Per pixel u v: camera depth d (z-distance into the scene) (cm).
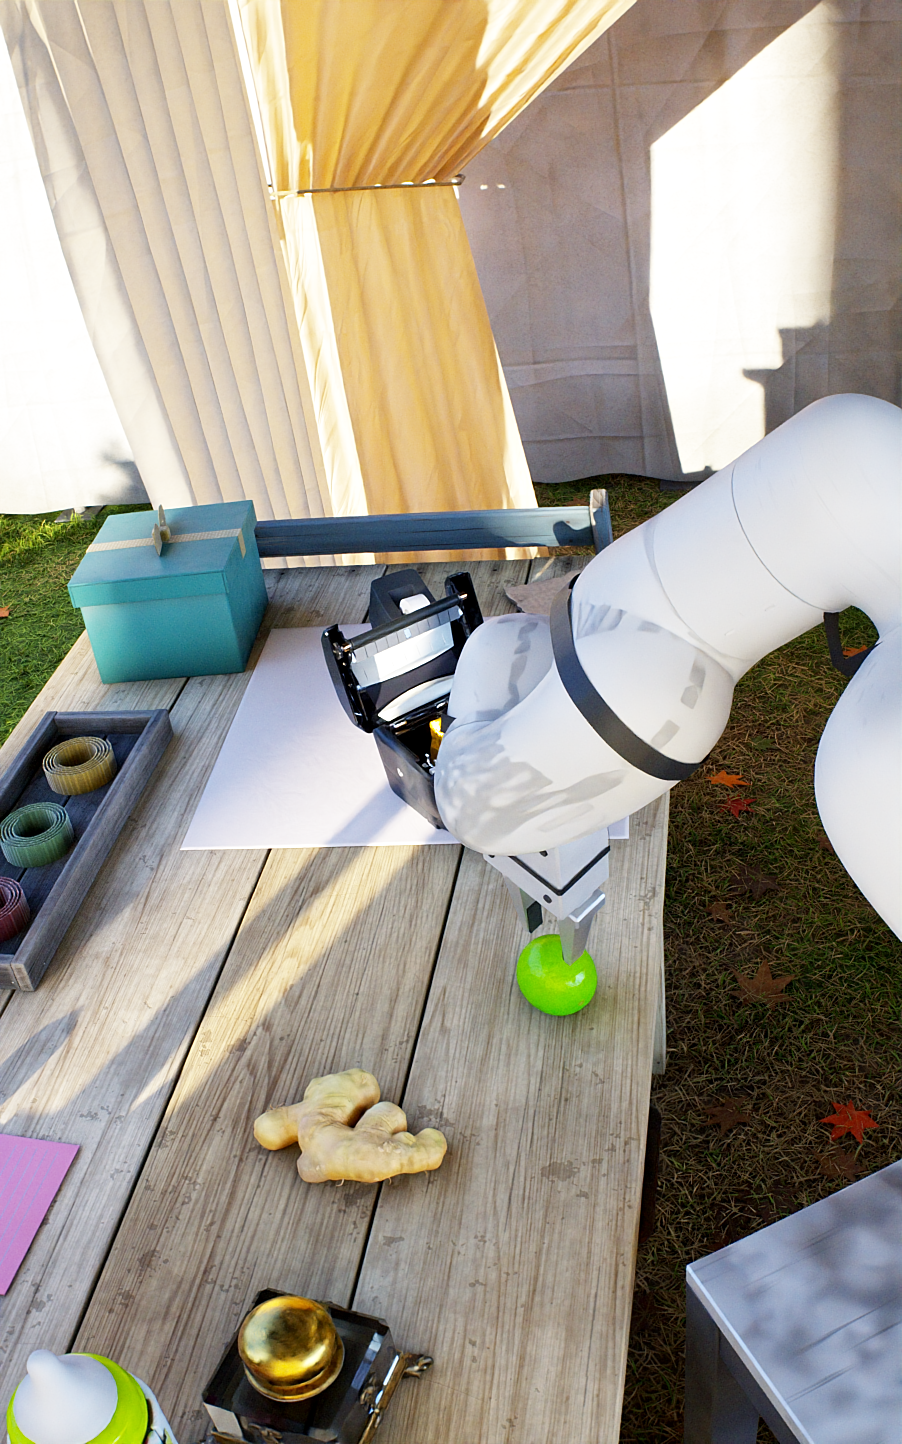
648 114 293.8
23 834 122.4
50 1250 86.0
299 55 237.6
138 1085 97.4
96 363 353.8
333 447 283.5
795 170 294.0
